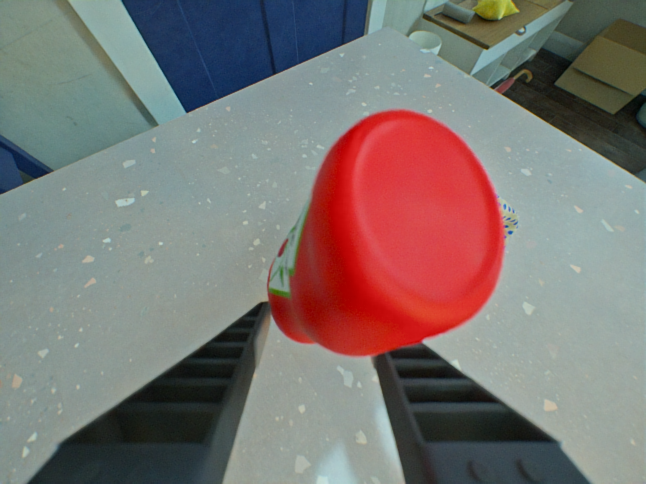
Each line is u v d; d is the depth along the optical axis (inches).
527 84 69.00
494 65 58.17
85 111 27.21
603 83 61.80
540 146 17.65
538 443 2.31
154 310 12.64
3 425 10.55
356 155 2.12
